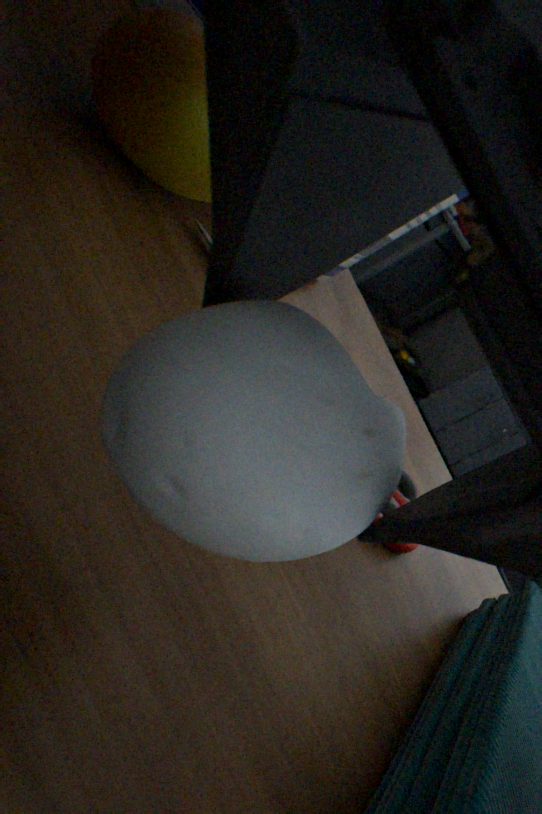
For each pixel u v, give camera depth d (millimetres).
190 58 184
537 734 201
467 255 2672
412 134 90
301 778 151
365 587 230
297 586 188
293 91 68
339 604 207
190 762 123
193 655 137
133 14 181
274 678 158
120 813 105
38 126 173
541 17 65
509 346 70
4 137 158
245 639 155
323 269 120
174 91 184
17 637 103
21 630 104
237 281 103
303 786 150
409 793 162
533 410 73
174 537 148
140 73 180
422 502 125
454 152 66
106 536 129
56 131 180
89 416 141
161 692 124
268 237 95
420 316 3481
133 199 203
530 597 298
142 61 179
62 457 128
